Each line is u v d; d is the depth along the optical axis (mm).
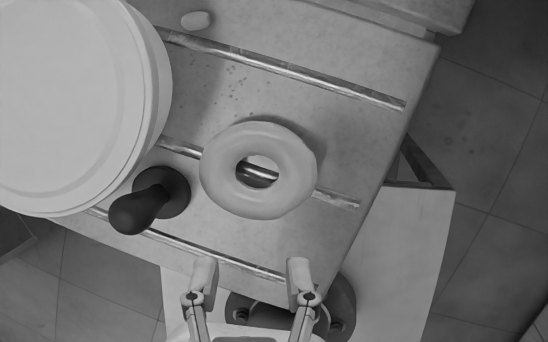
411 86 383
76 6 309
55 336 1632
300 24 381
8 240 1090
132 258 1453
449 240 1292
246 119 411
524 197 1224
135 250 465
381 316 610
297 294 226
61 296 1556
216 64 400
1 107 341
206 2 385
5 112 342
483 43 1123
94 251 1469
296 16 379
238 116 411
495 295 1322
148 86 323
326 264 440
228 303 582
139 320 1527
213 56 398
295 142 381
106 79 322
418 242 572
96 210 456
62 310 1577
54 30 316
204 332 196
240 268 450
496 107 1167
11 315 1647
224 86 405
